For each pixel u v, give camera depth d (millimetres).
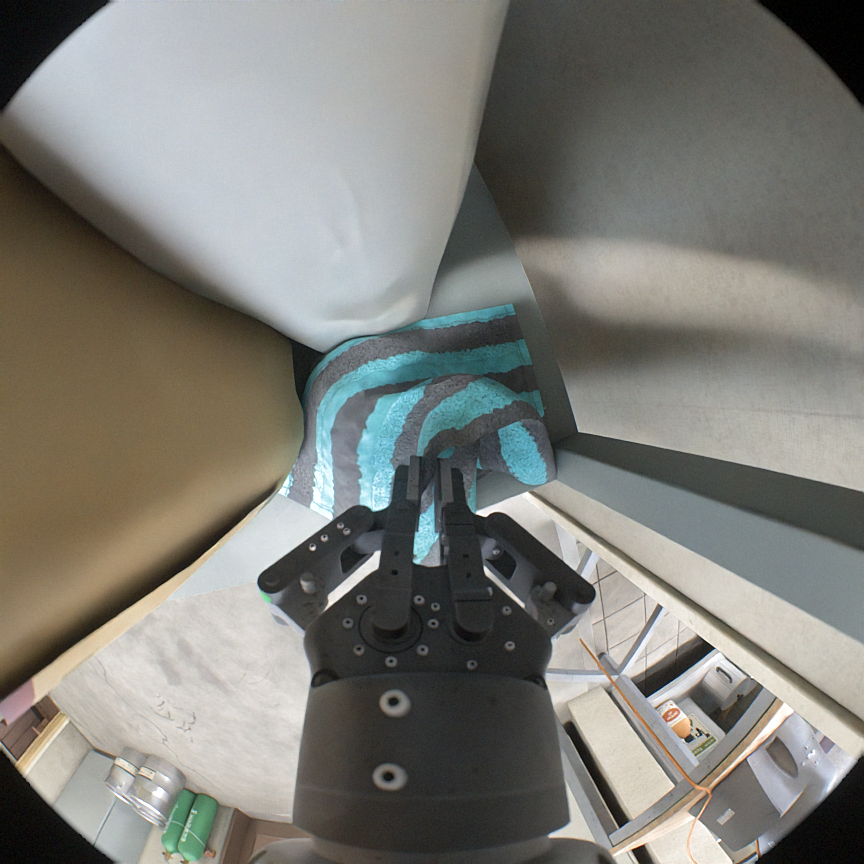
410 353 220
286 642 803
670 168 123
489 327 252
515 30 138
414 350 223
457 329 250
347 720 59
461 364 250
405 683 65
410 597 105
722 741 197
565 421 268
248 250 68
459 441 184
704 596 209
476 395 181
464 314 250
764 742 162
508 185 304
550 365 263
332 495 238
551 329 360
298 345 244
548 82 159
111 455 52
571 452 228
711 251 128
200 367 90
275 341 180
